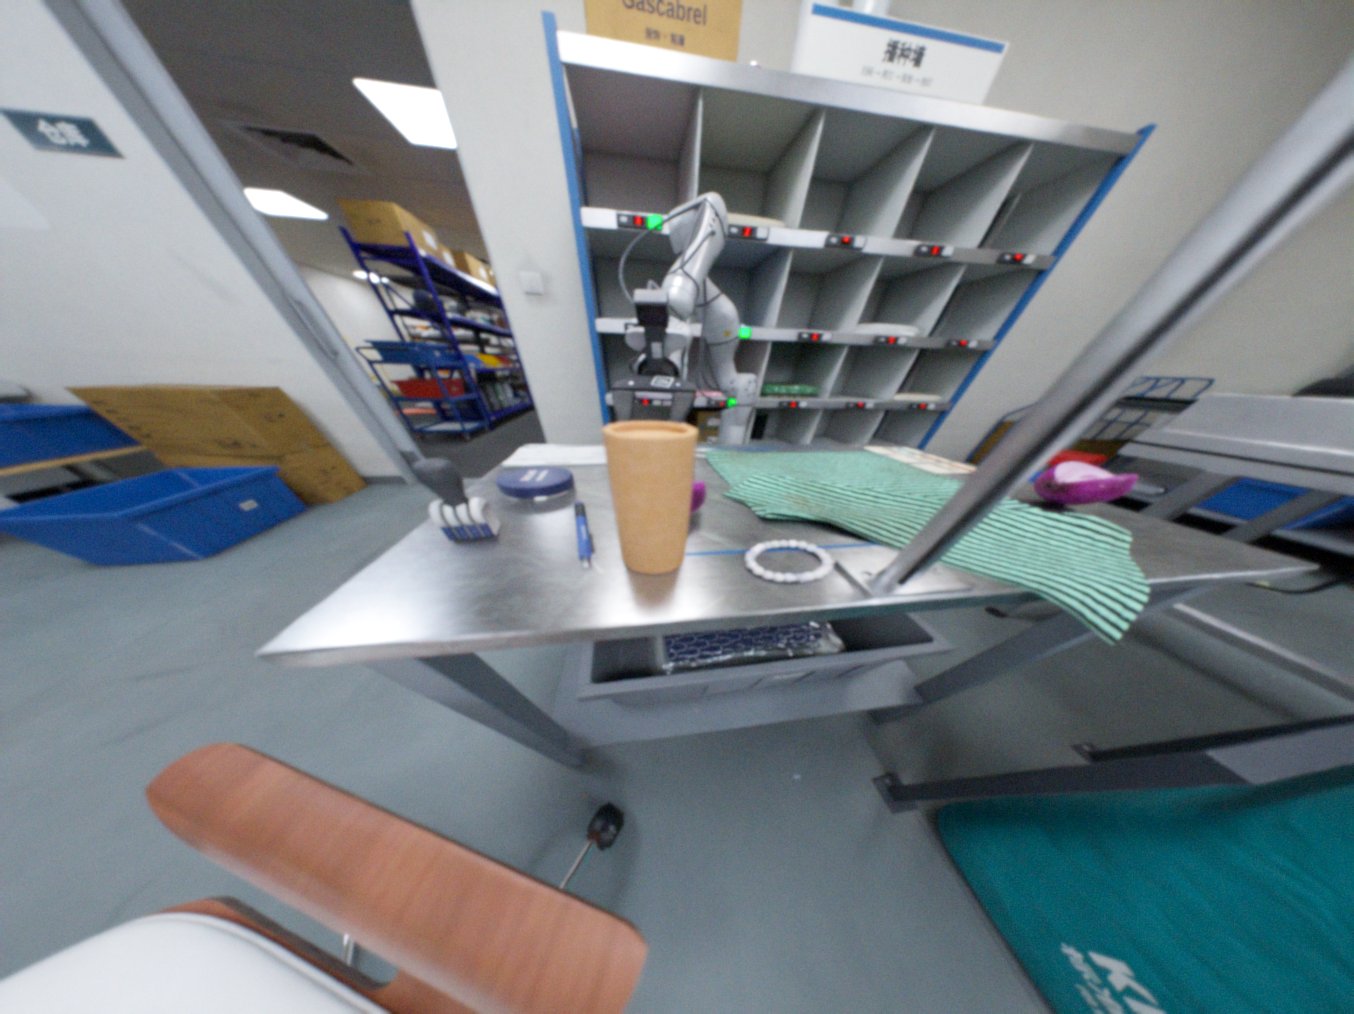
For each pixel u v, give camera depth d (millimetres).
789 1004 390
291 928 430
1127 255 1526
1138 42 1059
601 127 969
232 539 1263
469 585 198
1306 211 80
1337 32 1097
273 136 2071
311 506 1626
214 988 192
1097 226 1424
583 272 1018
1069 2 985
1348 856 210
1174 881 282
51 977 195
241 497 1299
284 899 157
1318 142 75
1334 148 71
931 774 619
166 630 880
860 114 888
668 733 515
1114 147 956
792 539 265
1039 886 382
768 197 1184
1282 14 1053
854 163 1097
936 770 626
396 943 142
